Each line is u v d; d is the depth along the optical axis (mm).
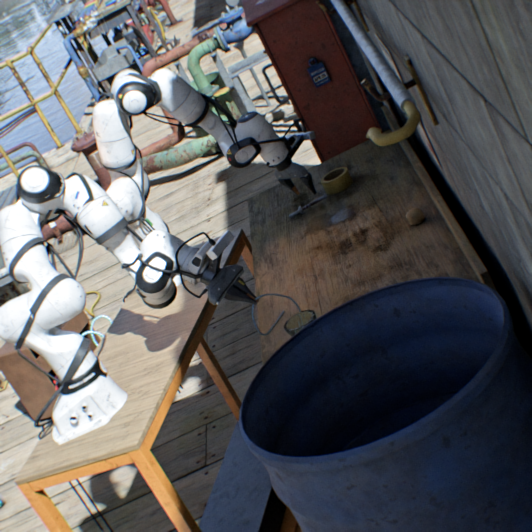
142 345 3150
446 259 2766
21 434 5283
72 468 2717
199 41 8086
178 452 4388
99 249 7335
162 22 14296
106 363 3161
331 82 3866
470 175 2122
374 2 2541
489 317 2141
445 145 2413
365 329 2325
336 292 2904
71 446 2795
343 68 3848
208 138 7685
